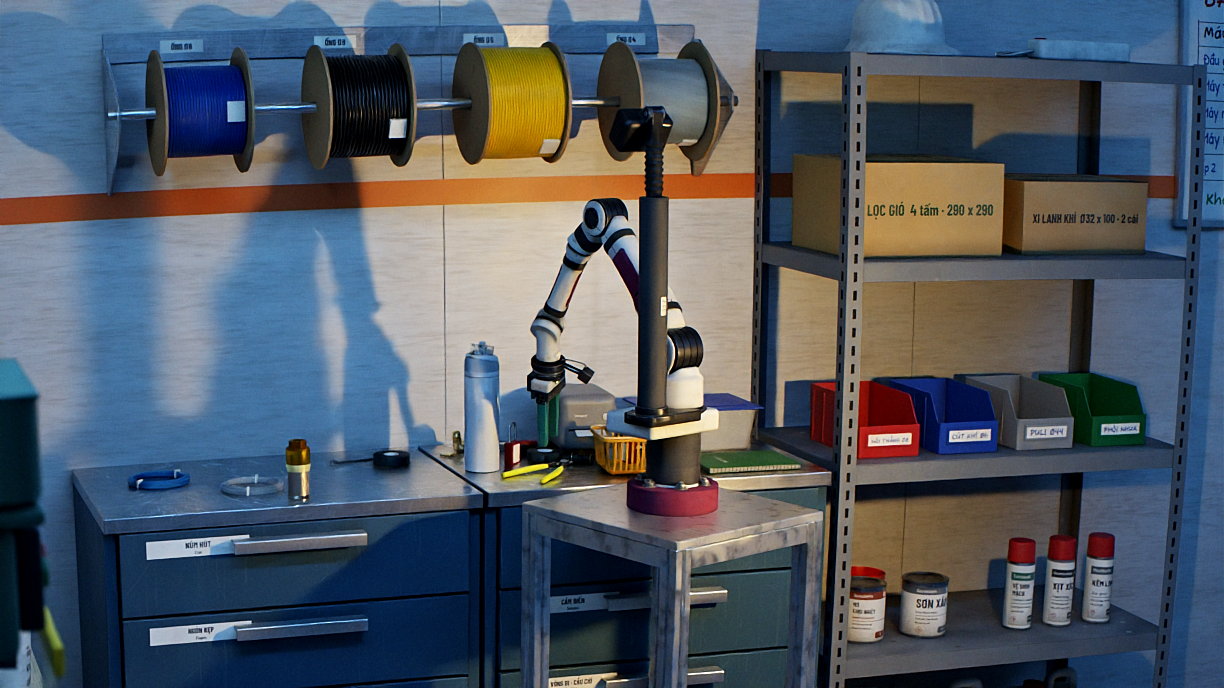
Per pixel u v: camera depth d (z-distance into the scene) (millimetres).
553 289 3889
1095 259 4122
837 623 4257
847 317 4059
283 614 3995
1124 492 4794
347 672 4052
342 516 3954
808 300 4512
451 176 4299
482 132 4018
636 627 4128
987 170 4078
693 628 4150
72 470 4340
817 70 4051
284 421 4397
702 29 4290
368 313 4358
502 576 4047
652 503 3670
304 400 4391
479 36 4211
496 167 4309
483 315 4400
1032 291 4597
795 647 3753
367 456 4364
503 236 4356
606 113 4196
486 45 4219
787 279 4489
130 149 4174
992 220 4113
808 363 4557
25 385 1404
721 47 4308
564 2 4226
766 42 4321
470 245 4350
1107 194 4184
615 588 4095
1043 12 4400
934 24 4048
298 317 4336
